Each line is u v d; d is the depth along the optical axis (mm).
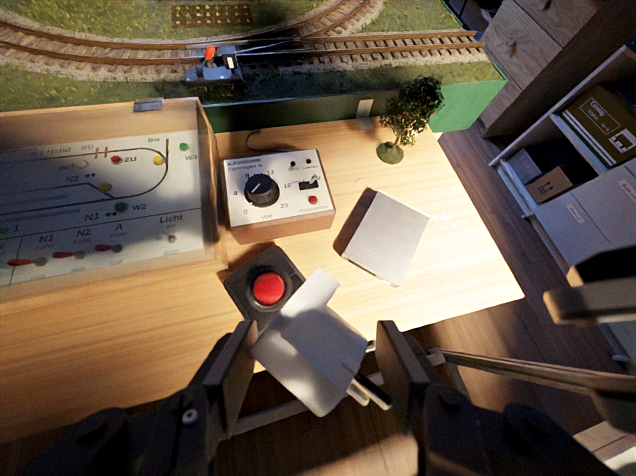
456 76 500
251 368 96
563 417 1005
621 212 988
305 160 355
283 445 889
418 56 514
